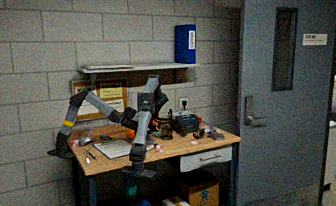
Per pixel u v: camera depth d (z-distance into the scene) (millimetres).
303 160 2521
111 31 2112
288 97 2320
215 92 2678
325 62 2412
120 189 2368
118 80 2182
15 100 1883
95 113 2139
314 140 2531
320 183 2734
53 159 2065
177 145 1950
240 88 2135
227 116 2800
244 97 2147
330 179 3079
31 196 2034
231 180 2168
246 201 2344
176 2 2328
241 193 2307
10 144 1913
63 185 2132
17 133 1922
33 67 1902
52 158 2060
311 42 2310
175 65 2166
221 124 2780
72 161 2088
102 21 2068
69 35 1976
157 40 2303
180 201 2290
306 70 2344
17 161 1951
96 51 2084
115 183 2336
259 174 2346
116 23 2120
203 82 2592
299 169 2522
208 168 2795
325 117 2533
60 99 2019
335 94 6506
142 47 2251
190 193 2260
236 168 2275
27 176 1999
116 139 2076
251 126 2223
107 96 2161
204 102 2636
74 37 1994
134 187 2117
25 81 1893
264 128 2279
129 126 1758
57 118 2030
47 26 1901
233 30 2658
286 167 2454
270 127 2302
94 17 2037
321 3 2278
